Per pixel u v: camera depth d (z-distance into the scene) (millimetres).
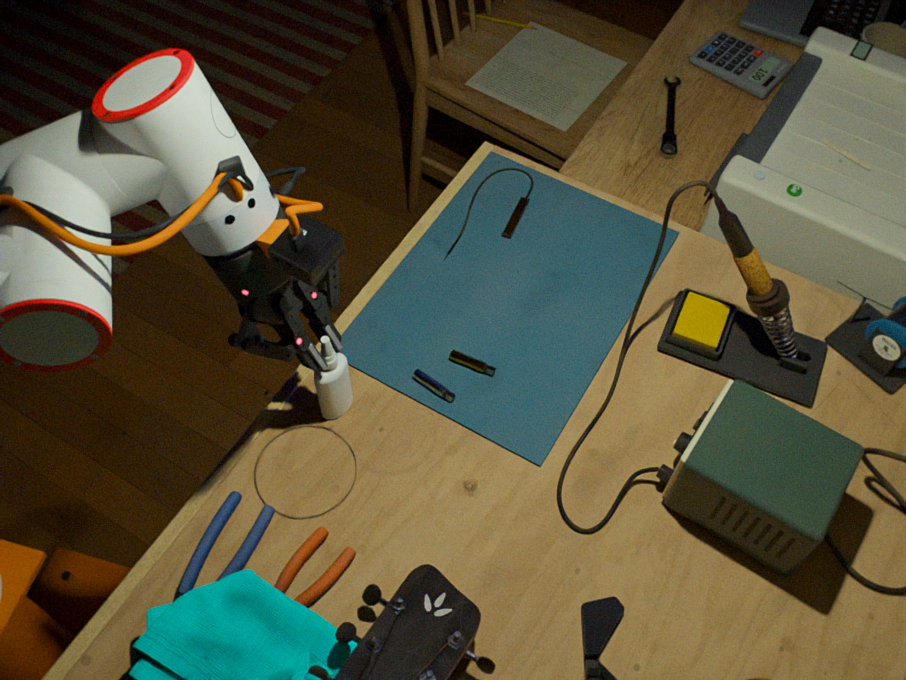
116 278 2139
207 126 627
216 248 687
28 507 1806
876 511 861
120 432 1906
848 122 1171
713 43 1489
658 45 1508
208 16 2708
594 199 1084
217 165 642
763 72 1444
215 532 827
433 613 758
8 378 1979
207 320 2075
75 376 1984
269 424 908
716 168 1344
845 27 1518
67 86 2522
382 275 1018
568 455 888
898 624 799
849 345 962
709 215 1131
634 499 866
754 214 1087
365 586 814
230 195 660
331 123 2454
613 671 774
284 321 773
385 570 823
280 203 737
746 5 1575
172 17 2704
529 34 1967
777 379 931
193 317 2079
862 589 817
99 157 619
